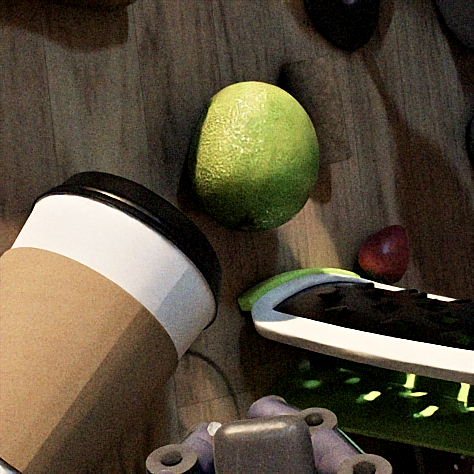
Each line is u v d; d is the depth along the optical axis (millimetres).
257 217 398
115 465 383
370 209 509
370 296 432
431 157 552
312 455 155
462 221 568
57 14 383
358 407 423
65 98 382
